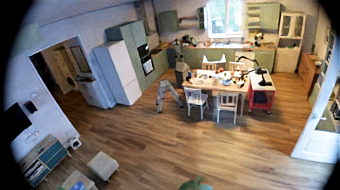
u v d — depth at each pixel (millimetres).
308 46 4319
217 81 3409
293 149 2433
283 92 4024
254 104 3508
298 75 4514
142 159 3016
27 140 2669
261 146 2816
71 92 6193
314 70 3255
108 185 2634
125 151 3243
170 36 6297
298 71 4426
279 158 2539
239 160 2670
